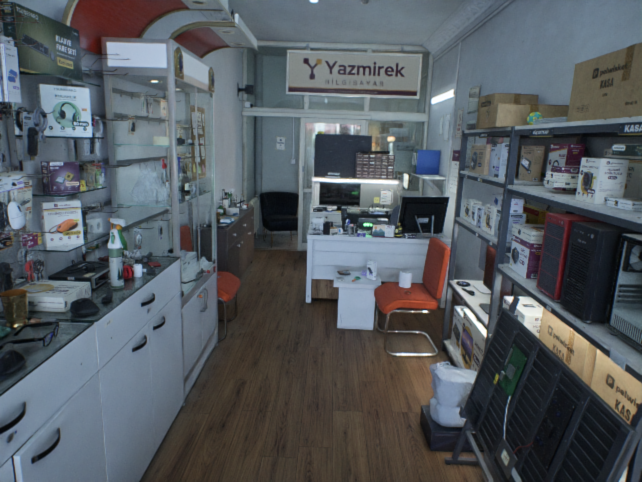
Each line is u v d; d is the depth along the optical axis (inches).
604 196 71.43
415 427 110.95
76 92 80.23
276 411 115.48
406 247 187.74
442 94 236.26
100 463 72.56
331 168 269.62
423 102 278.65
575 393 64.35
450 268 146.46
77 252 94.91
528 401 75.13
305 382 129.81
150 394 92.56
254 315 177.68
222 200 220.77
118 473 79.12
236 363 139.35
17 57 65.11
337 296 194.37
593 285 69.89
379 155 259.65
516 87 141.45
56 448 59.45
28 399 54.17
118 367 77.54
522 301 102.72
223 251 184.29
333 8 192.75
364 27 222.74
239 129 262.52
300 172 273.06
